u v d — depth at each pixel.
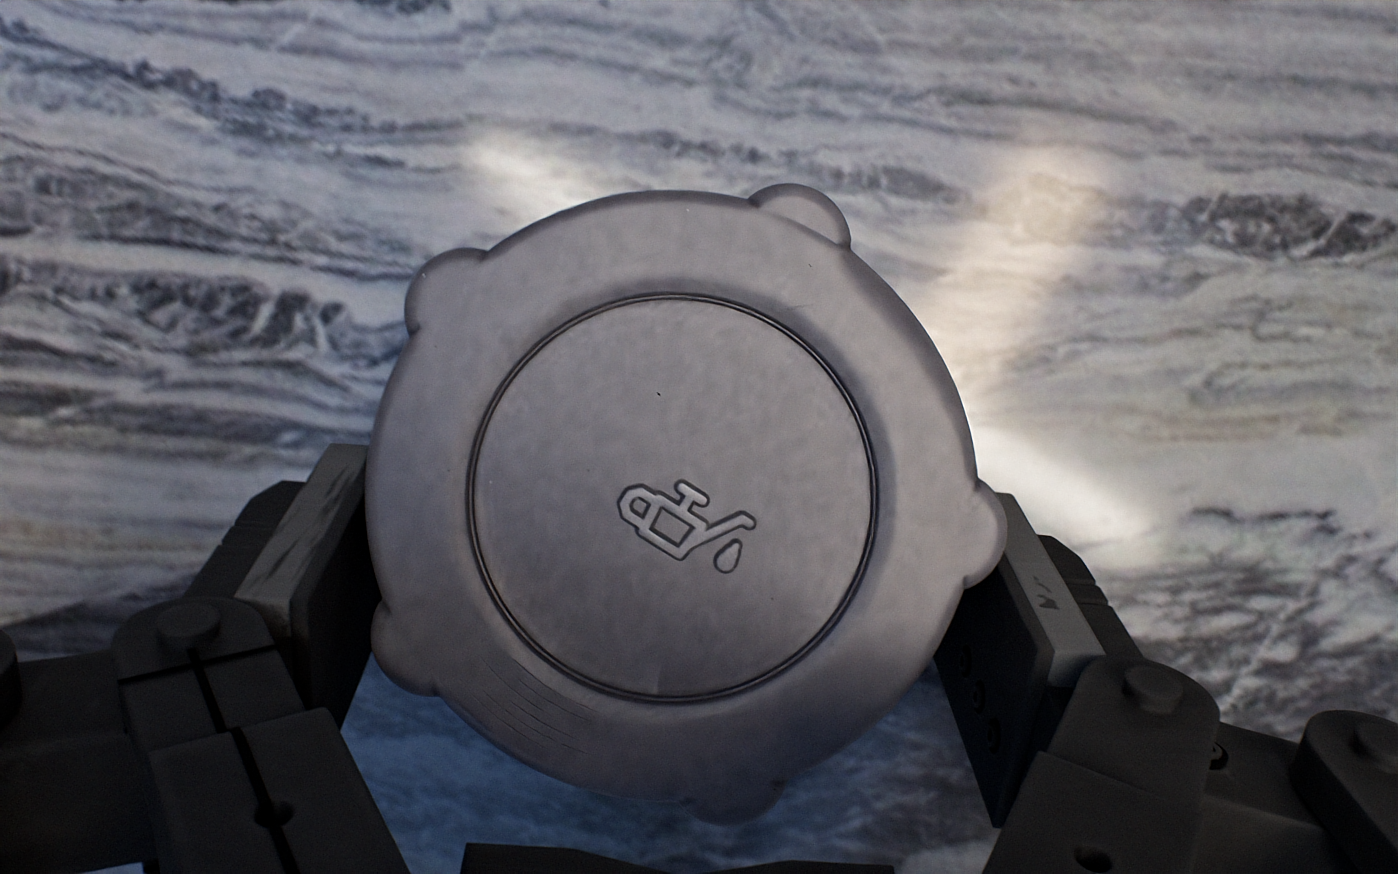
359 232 0.166
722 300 0.123
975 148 0.168
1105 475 0.170
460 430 0.121
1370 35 0.168
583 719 0.123
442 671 0.123
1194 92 0.168
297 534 0.118
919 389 0.122
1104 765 0.095
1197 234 0.169
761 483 0.125
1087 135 0.168
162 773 0.077
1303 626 0.172
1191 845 0.080
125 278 0.166
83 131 0.165
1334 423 0.171
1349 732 0.102
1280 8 0.168
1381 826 0.091
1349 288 0.170
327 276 0.166
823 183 0.167
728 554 0.124
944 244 0.168
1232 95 0.168
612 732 0.123
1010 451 0.170
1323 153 0.169
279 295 0.166
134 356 0.166
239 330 0.166
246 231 0.166
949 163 0.168
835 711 0.124
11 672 0.094
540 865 0.082
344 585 0.122
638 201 0.121
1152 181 0.168
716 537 0.125
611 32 0.166
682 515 0.124
